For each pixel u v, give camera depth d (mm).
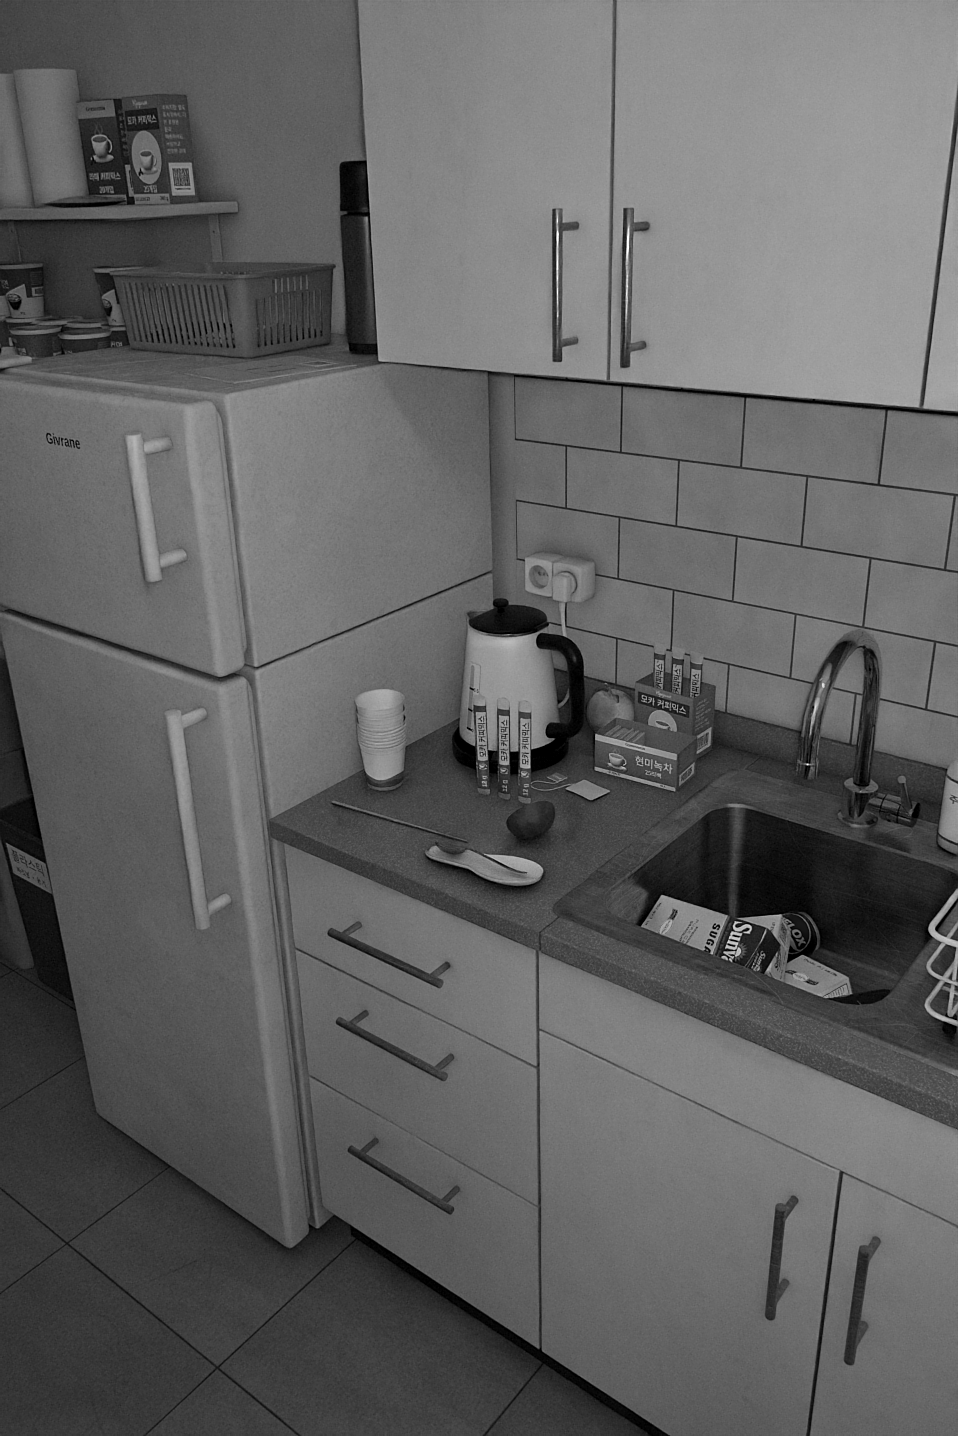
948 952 1372
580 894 1501
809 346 1280
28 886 2670
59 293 2583
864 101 1166
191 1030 1997
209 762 1698
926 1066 1202
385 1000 1715
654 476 1813
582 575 1915
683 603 1856
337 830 1673
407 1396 1839
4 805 2696
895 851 1577
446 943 1586
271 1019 1862
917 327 1205
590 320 1434
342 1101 1876
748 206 1271
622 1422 1791
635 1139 1485
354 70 1913
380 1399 1836
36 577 1822
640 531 1861
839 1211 1318
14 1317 1989
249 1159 2021
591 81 1333
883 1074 1195
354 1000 1763
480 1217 1748
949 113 1124
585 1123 1533
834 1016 1270
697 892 1707
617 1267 1590
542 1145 1603
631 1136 1487
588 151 1363
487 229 1481
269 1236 2126
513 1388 1846
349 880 1673
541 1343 1770
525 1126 1612
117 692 1788
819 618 1722
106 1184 2248
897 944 1611
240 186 2150
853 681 1722
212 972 1890
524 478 1966
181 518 1551
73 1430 1805
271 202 2117
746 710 1850
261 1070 1897
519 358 1516
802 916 1624
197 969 1916
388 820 1694
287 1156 1974
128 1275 2059
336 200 2025
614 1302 1619
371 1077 1803
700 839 1686
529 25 1357
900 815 1590
